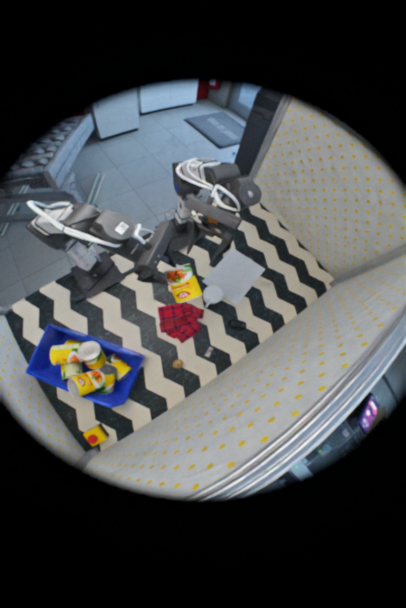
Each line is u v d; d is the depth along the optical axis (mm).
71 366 698
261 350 833
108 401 666
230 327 961
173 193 2054
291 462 219
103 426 764
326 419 247
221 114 2663
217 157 2312
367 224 782
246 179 420
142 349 886
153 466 406
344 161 696
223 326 959
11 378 648
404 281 488
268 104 918
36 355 669
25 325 853
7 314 856
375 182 649
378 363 279
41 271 1641
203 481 274
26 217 1540
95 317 906
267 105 926
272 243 1142
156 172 2127
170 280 534
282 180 999
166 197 2027
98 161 2106
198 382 868
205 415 545
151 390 836
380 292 551
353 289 772
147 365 867
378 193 666
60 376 731
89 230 411
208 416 526
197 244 1085
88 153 2138
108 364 768
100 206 1911
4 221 1530
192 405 696
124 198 1970
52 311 890
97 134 2268
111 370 737
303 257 1137
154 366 869
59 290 924
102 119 1909
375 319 433
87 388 625
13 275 1599
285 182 993
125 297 951
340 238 935
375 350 287
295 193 988
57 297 913
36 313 877
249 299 1018
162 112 2549
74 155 1306
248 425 373
